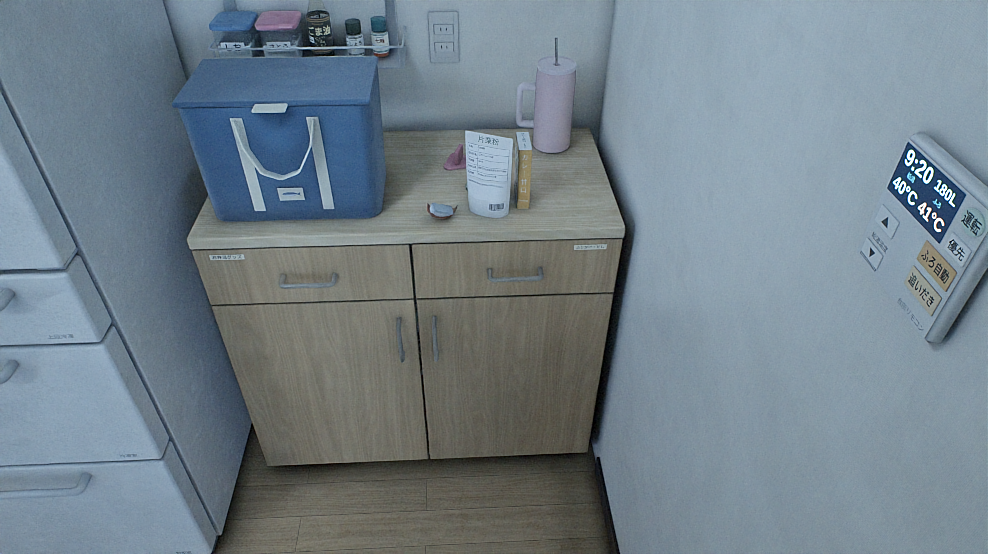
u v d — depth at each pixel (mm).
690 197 1169
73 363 1304
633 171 1541
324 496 1991
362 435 1921
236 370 1721
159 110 1547
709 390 1106
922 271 562
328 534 1899
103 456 1494
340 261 1514
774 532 887
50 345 1280
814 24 752
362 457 1988
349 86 1369
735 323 993
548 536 1899
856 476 697
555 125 1692
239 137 1333
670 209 1281
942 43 556
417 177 1651
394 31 1684
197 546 1757
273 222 1500
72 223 1185
